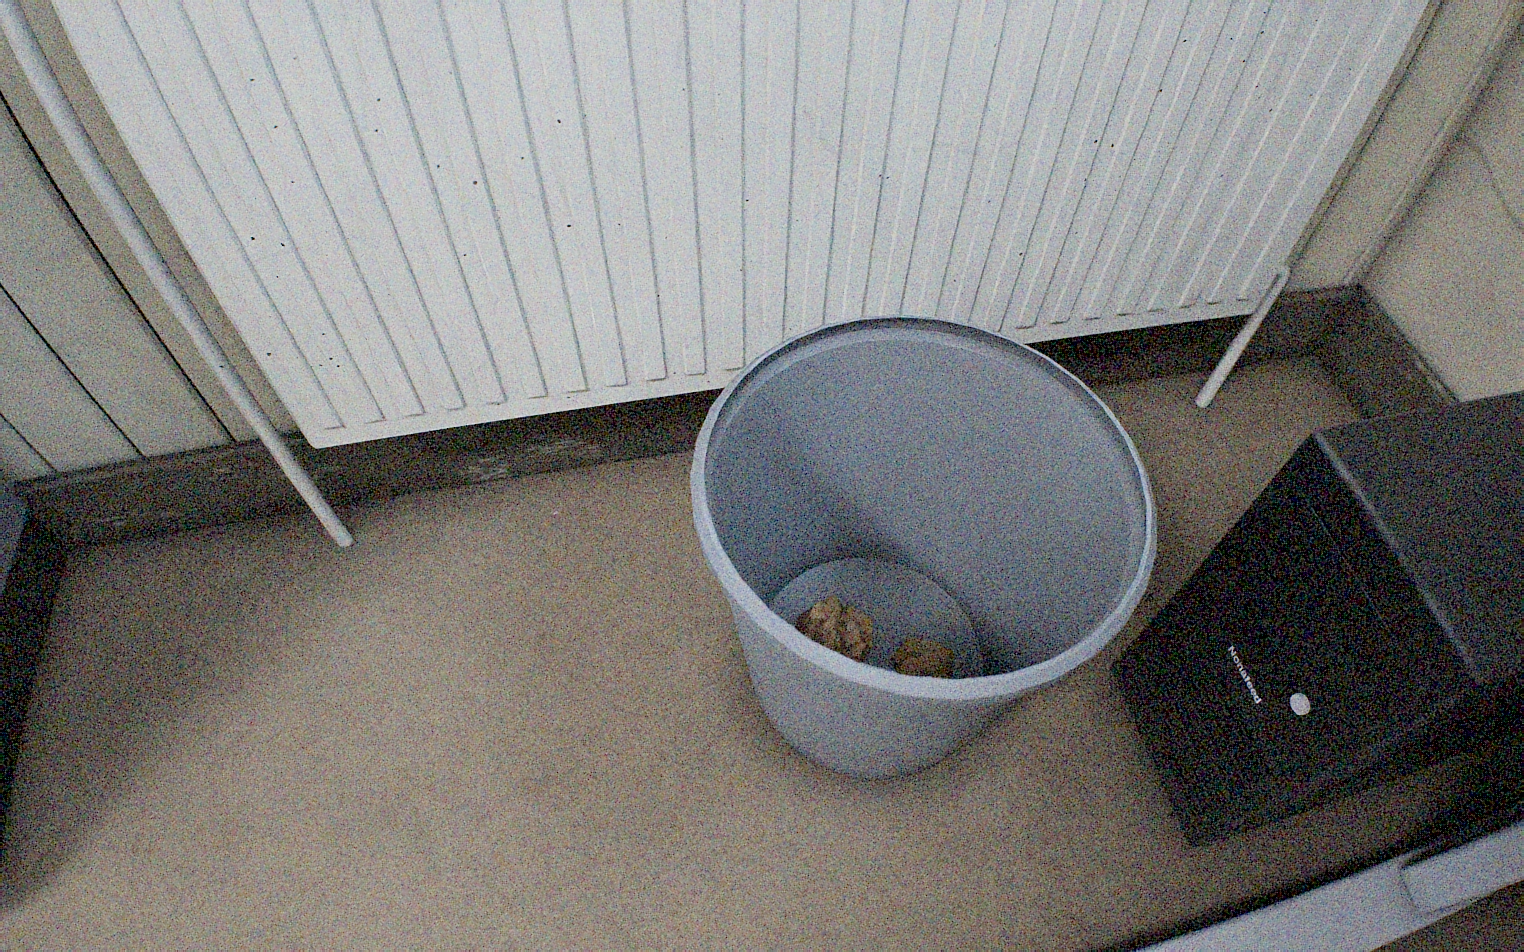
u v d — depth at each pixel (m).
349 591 0.790
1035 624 0.642
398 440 0.788
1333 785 0.540
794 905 0.634
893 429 0.678
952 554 0.755
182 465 0.748
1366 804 0.676
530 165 0.509
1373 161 0.768
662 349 0.663
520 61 0.458
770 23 0.469
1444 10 0.631
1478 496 0.434
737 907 0.633
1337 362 0.970
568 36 0.451
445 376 0.636
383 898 0.628
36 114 0.476
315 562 0.808
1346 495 0.443
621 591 0.796
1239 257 0.715
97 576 0.791
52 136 0.491
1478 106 0.725
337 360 0.599
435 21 0.426
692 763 0.699
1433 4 0.625
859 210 0.592
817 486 0.714
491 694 0.732
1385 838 0.658
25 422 0.676
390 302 0.572
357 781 0.682
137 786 0.668
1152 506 0.502
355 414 0.651
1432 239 0.816
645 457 0.893
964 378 0.623
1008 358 0.597
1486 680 0.368
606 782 0.689
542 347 0.638
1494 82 0.699
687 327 0.649
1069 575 0.594
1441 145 0.765
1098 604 0.515
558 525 0.839
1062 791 0.689
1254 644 0.540
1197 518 0.856
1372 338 0.910
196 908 0.613
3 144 0.483
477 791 0.681
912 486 0.724
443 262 0.552
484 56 0.448
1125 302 0.734
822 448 0.681
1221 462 0.901
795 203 0.579
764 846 0.661
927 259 0.648
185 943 0.596
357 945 0.606
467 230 0.540
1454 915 0.615
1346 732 0.463
